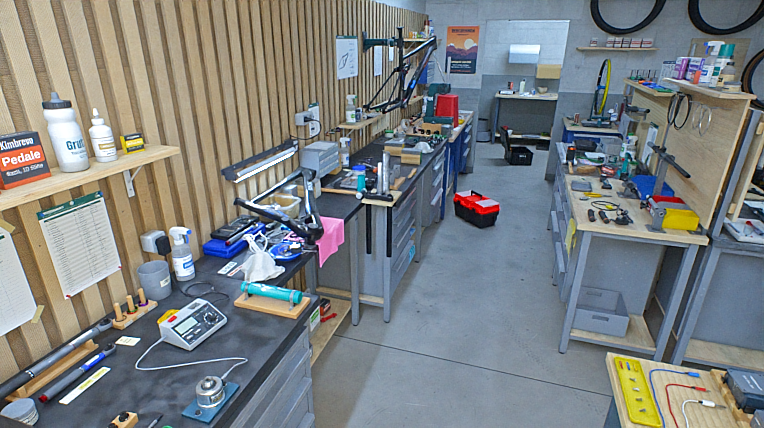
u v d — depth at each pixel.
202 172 1.872
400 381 2.422
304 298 1.544
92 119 1.271
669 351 2.671
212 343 1.340
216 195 1.958
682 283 2.263
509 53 7.798
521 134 7.932
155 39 1.532
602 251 2.657
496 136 8.418
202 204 1.876
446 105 4.618
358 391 2.351
